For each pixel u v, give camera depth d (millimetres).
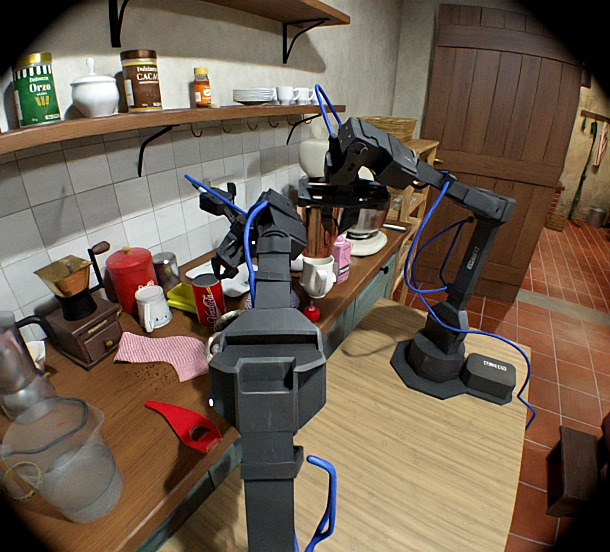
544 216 2063
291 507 246
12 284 609
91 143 673
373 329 934
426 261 2595
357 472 571
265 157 1226
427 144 1502
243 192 1175
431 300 2481
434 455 596
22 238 605
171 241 958
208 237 1087
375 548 458
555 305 2421
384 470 573
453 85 1947
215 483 605
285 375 259
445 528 478
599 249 3467
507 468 562
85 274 587
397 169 429
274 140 1242
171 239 956
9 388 465
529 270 2944
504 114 1894
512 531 1066
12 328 453
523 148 1936
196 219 1018
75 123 464
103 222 757
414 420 667
